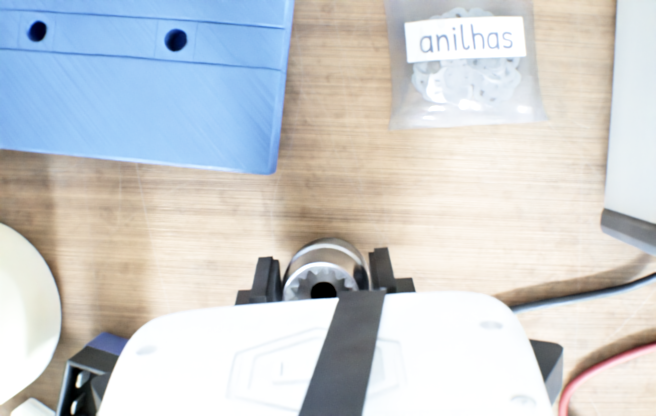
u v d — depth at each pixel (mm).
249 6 286
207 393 174
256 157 290
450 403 162
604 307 307
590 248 306
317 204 310
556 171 304
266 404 168
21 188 317
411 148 307
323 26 305
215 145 291
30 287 294
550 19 299
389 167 308
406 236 309
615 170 283
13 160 316
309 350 191
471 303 208
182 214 314
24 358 284
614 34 298
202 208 313
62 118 293
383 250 286
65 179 315
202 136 291
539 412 160
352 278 266
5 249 294
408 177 308
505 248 308
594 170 303
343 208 310
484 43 289
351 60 305
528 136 304
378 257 280
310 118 308
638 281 301
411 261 310
